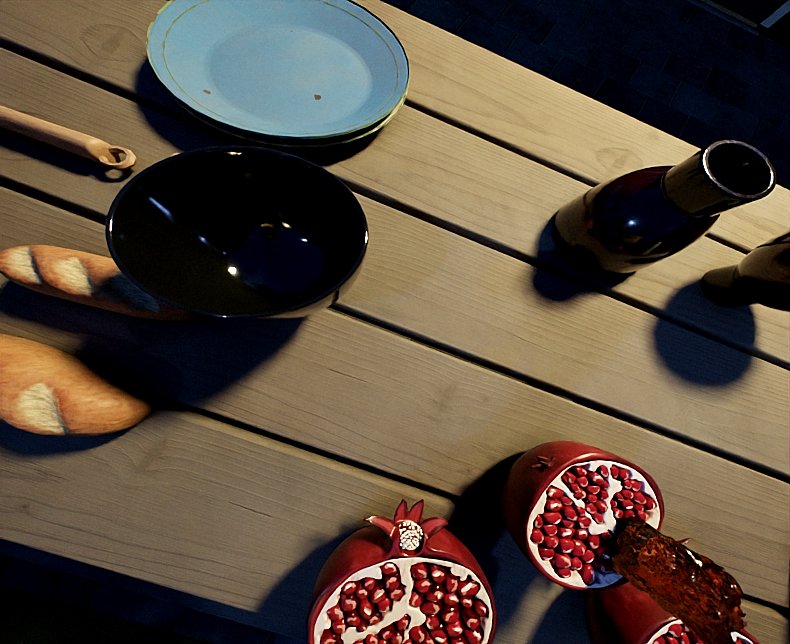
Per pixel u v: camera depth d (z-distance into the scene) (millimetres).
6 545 379
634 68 1335
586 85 1272
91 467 162
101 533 157
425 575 128
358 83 215
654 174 174
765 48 1500
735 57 1451
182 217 129
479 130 242
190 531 163
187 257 135
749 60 1463
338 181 116
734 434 224
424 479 185
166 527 162
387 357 196
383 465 183
